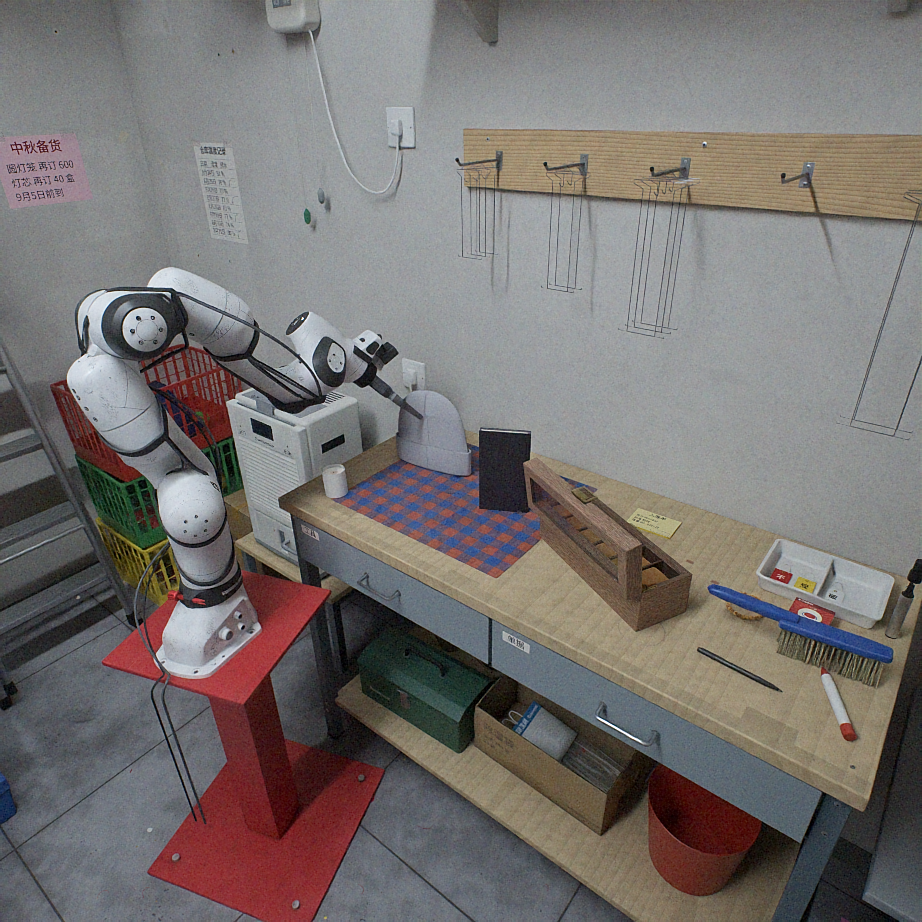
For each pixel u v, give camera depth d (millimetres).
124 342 1006
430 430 1599
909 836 1065
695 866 1344
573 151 1325
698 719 1001
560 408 1622
